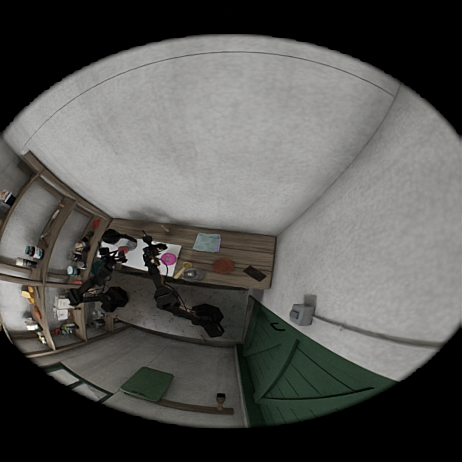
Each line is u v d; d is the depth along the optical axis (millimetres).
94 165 366
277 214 653
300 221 611
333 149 243
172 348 921
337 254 317
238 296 814
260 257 877
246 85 113
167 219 907
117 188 551
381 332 85
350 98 75
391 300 112
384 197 176
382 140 127
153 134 261
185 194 577
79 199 625
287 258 677
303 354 286
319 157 286
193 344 1121
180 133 265
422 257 84
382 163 158
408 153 82
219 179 457
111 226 962
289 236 719
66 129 135
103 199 679
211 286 1393
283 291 597
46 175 310
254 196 535
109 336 741
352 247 265
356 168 248
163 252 878
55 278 579
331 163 293
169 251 882
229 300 801
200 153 340
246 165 374
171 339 1145
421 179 79
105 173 427
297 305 361
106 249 502
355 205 269
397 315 81
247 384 349
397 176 131
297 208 570
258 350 635
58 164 300
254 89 122
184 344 1079
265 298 826
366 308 155
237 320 735
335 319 218
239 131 252
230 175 429
